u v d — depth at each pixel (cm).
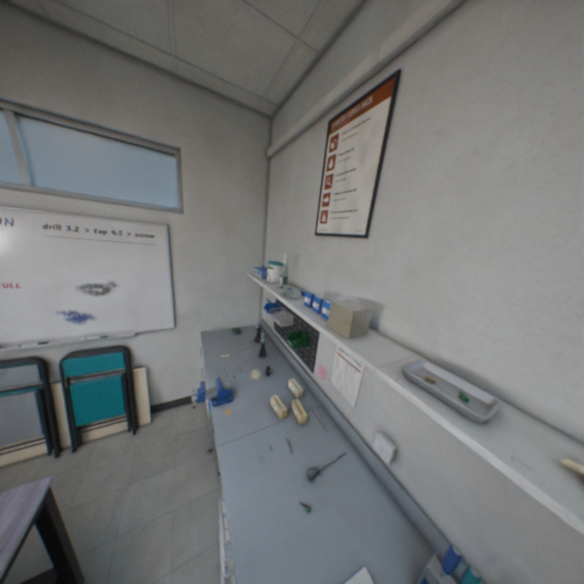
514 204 51.3
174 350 202.1
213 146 167.8
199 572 116.2
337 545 70.0
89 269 152.4
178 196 170.8
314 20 97.7
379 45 78.5
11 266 133.5
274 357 174.9
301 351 153.7
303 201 141.6
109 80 131.0
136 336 182.2
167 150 158.7
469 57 57.8
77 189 144.9
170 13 102.1
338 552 68.5
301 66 124.8
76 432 169.8
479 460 60.2
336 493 84.6
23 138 127.5
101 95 131.2
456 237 62.6
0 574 63.2
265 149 187.5
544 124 46.5
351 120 97.6
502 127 52.5
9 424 145.5
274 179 184.4
